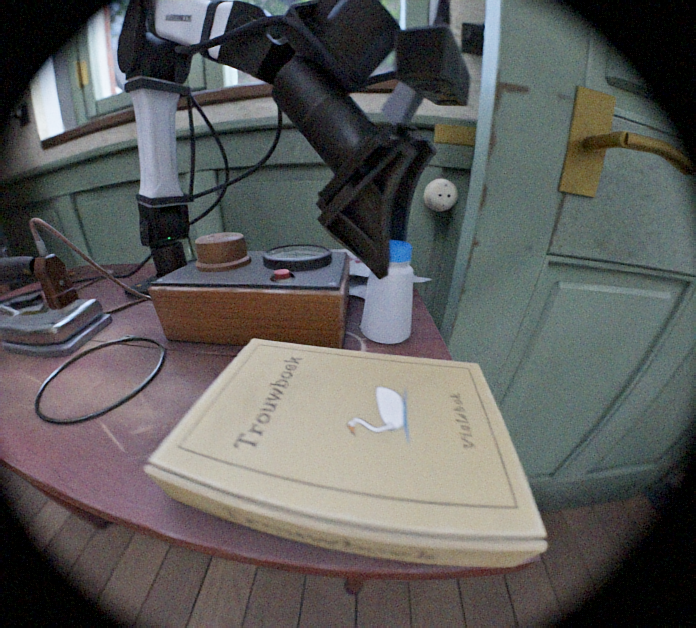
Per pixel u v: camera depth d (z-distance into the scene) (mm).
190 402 188
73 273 488
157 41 232
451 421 136
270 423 136
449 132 275
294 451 120
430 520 89
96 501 108
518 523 83
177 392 197
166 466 106
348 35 138
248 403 148
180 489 103
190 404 186
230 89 415
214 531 107
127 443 147
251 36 156
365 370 179
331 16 136
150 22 194
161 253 407
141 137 303
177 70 272
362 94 416
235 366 180
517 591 458
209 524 110
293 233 576
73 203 565
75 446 137
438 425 134
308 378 171
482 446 120
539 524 81
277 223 567
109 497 112
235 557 104
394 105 159
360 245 227
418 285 610
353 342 272
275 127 458
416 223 538
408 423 136
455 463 112
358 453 120
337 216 209
